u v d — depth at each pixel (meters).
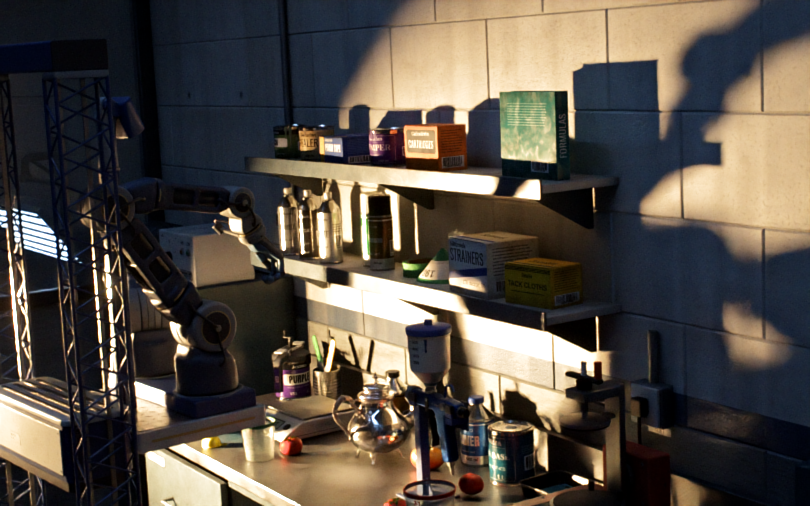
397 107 3.676
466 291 3.190
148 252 2.950
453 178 3.097
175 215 5.050
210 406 3.019
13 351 4.892
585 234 3.071
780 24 2.527
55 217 2.733
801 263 2.551
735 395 2.735
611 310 2.975
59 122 2.666
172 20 4.869
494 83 3.295
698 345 2.807
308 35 4.042
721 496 2.769
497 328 3.401
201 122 4.758
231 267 4.211
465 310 3.118
